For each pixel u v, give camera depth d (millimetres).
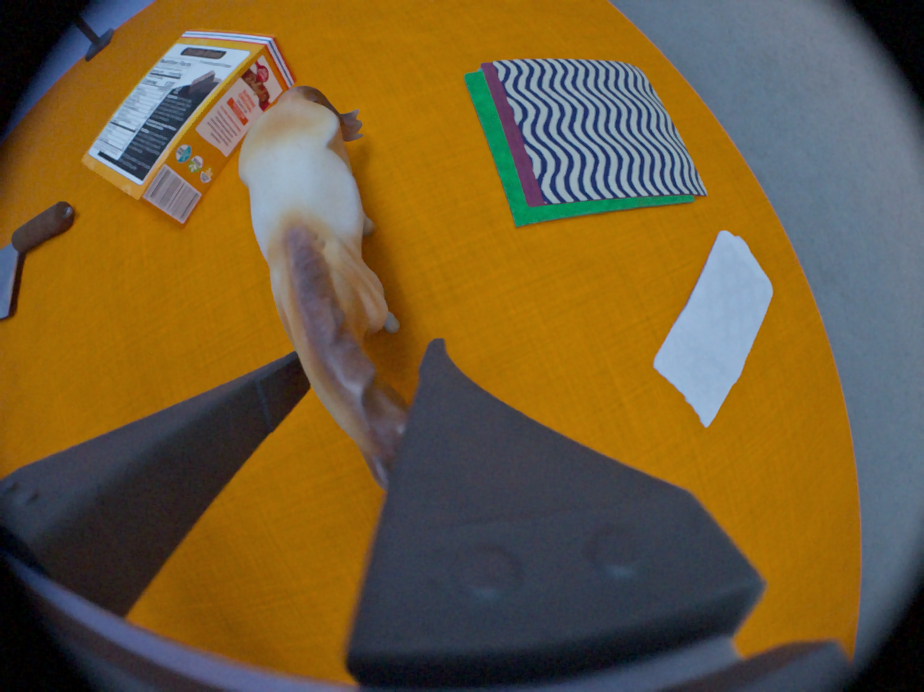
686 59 398
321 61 265
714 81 377
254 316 233
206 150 218
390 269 241
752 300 245
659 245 252
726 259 249
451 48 270
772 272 256
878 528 296
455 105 261
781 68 263
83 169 244
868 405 317
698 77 400
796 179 335
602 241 250
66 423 211
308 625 206
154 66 197
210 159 227
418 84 263
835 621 213
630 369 239
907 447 248
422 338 236
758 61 288
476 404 54
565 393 235
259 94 232
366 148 252
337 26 272
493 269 244
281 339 232
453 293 240
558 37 279
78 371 218
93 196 240
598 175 248
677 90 278
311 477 221
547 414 233
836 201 287
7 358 210
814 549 225
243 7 279
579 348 239
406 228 245
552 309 242
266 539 213
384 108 258
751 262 250
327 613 208
